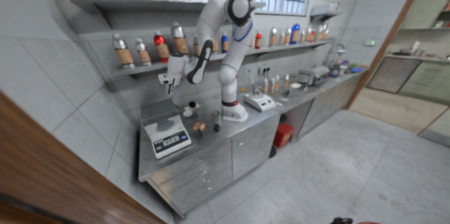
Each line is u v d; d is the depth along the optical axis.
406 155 1.393
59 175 0.296
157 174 0.575
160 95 0.980
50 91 0.345
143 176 0.542
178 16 0.788
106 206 0.421
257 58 1.311
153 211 0.723
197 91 1.135
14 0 0.311
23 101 0.263
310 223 0.974
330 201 1.091
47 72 0.355
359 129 1.851
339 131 1.853
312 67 1.318
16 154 0.234
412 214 0.932
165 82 0.665
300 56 1.695
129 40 0.723
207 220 1.056
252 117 0.876
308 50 1.726
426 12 2.136
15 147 0.229
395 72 2.618
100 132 0.518
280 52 1.448
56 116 0.337
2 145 0.217
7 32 0.271
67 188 0.322
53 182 0.296
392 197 1.054
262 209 1.093
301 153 1.573
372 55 1.803
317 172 1.338
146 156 0.642
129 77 0.814
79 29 0.597
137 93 0.887
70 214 0.363
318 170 1.356
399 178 1.184
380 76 2.847
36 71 0.320
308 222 0.981
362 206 1.028
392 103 2.409
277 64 1.526
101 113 0.580
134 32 0.716
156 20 0.741
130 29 0.701
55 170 0.287
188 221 1.059
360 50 1.900
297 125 1.551
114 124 0.669
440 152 1.370
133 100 0.895
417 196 1.031
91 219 0.414
